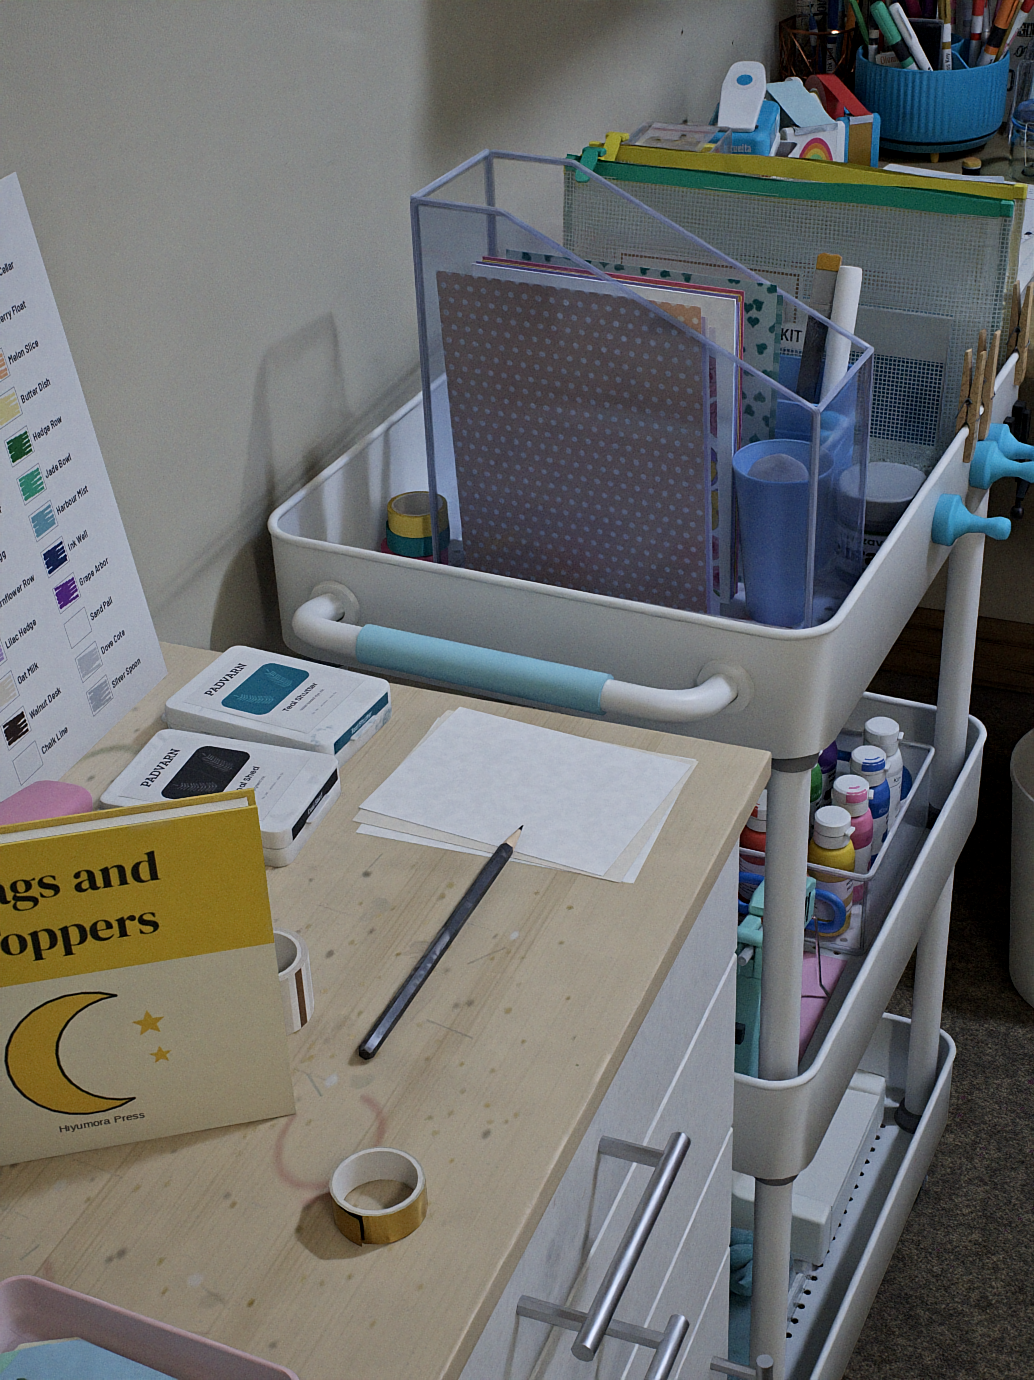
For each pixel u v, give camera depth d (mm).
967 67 2047
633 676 1169
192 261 1165
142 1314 742
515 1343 831
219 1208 785
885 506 1284
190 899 763
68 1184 799
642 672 1165
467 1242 765
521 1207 779
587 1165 888
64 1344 723
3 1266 764
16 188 998
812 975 1498
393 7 1349
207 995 787
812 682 1131
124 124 1079
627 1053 919
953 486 1323
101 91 1054
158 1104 809
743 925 1379
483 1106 827
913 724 1665
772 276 1431
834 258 1329
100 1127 809
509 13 1530
